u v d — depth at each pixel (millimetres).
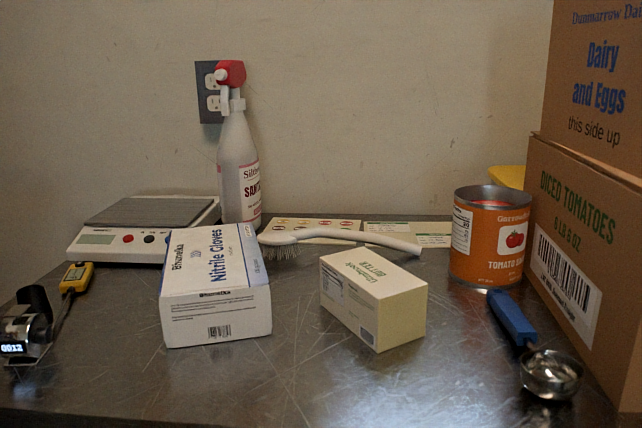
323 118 915
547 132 599
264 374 478
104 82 933
